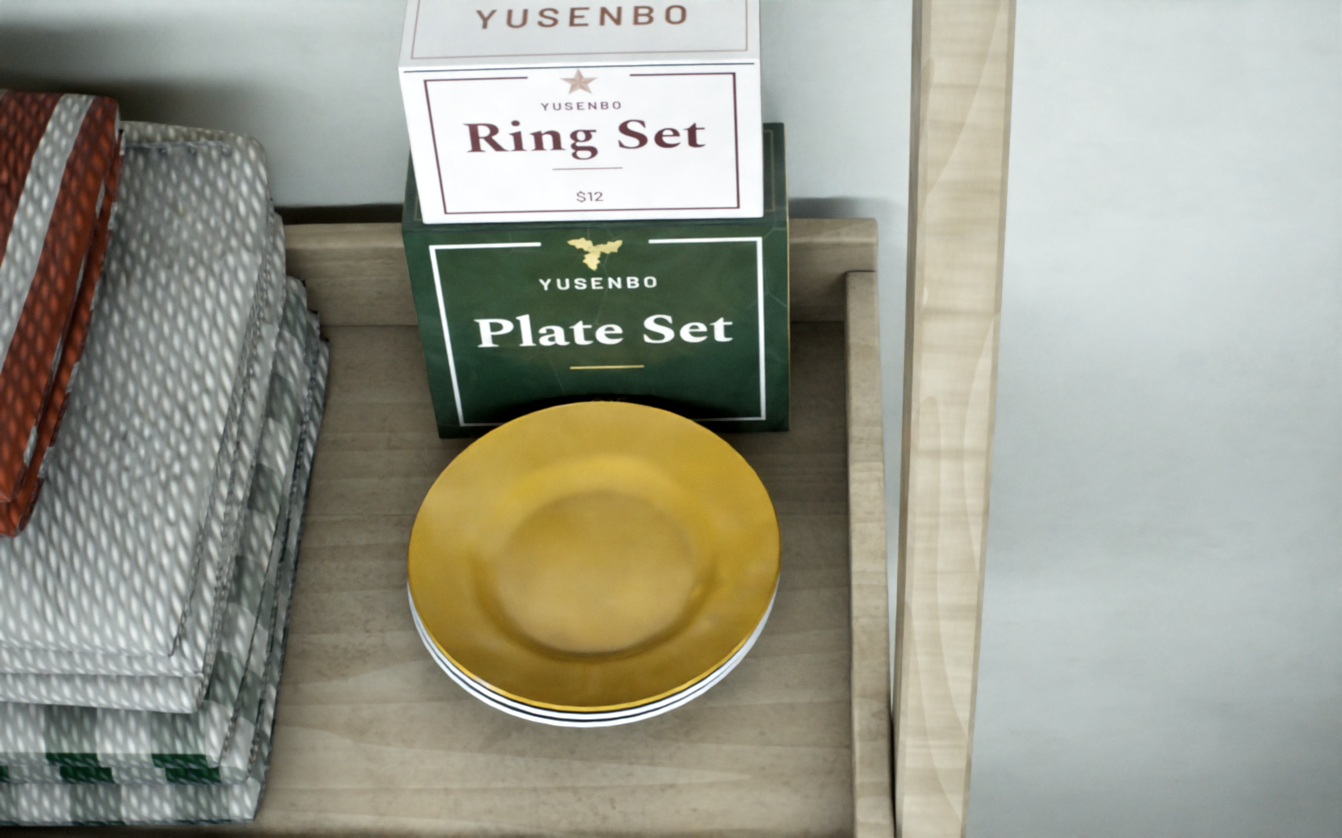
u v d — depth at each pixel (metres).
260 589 0.788
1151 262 0.928
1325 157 0.880
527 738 0.807
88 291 0.731
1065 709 1.180
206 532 0.735
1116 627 1.124
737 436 0.880
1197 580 1.093
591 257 0.808
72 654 0.721
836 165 0.891
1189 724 1.191
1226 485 1.037
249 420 0.786
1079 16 0.830
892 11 0.831
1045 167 0.889
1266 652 1.139
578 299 0.824
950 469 0.658
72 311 0.719
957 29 0.572
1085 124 0.871
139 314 0.755
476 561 0.826
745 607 0.805
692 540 0.835
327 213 0.916
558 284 0.818
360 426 0.889
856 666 0.785
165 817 0.780
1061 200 0.903
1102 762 1.220
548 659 0.799
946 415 0.646
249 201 0.791
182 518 0.721
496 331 0.837
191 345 0.753
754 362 0.850
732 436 0.880
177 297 0.761
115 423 0.734
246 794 0.779
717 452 0.843
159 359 0.749
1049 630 1.126
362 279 0.896
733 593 0.810
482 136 0.766
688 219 0.796
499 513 0.839
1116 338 0.963
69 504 0.717
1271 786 1.239
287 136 0.884
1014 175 0.893
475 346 0.843
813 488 0.865
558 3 0.758
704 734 0.806
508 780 0.797
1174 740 1.203
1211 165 0.886
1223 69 0.847
